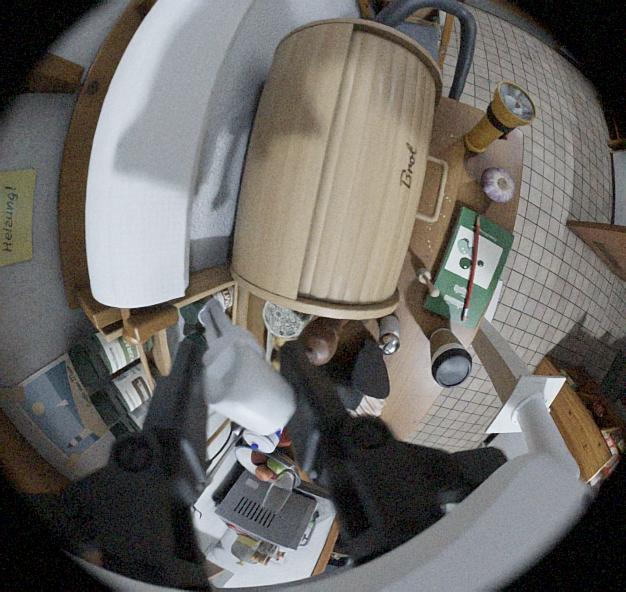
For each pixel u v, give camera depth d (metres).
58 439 0.090
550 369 0.749
